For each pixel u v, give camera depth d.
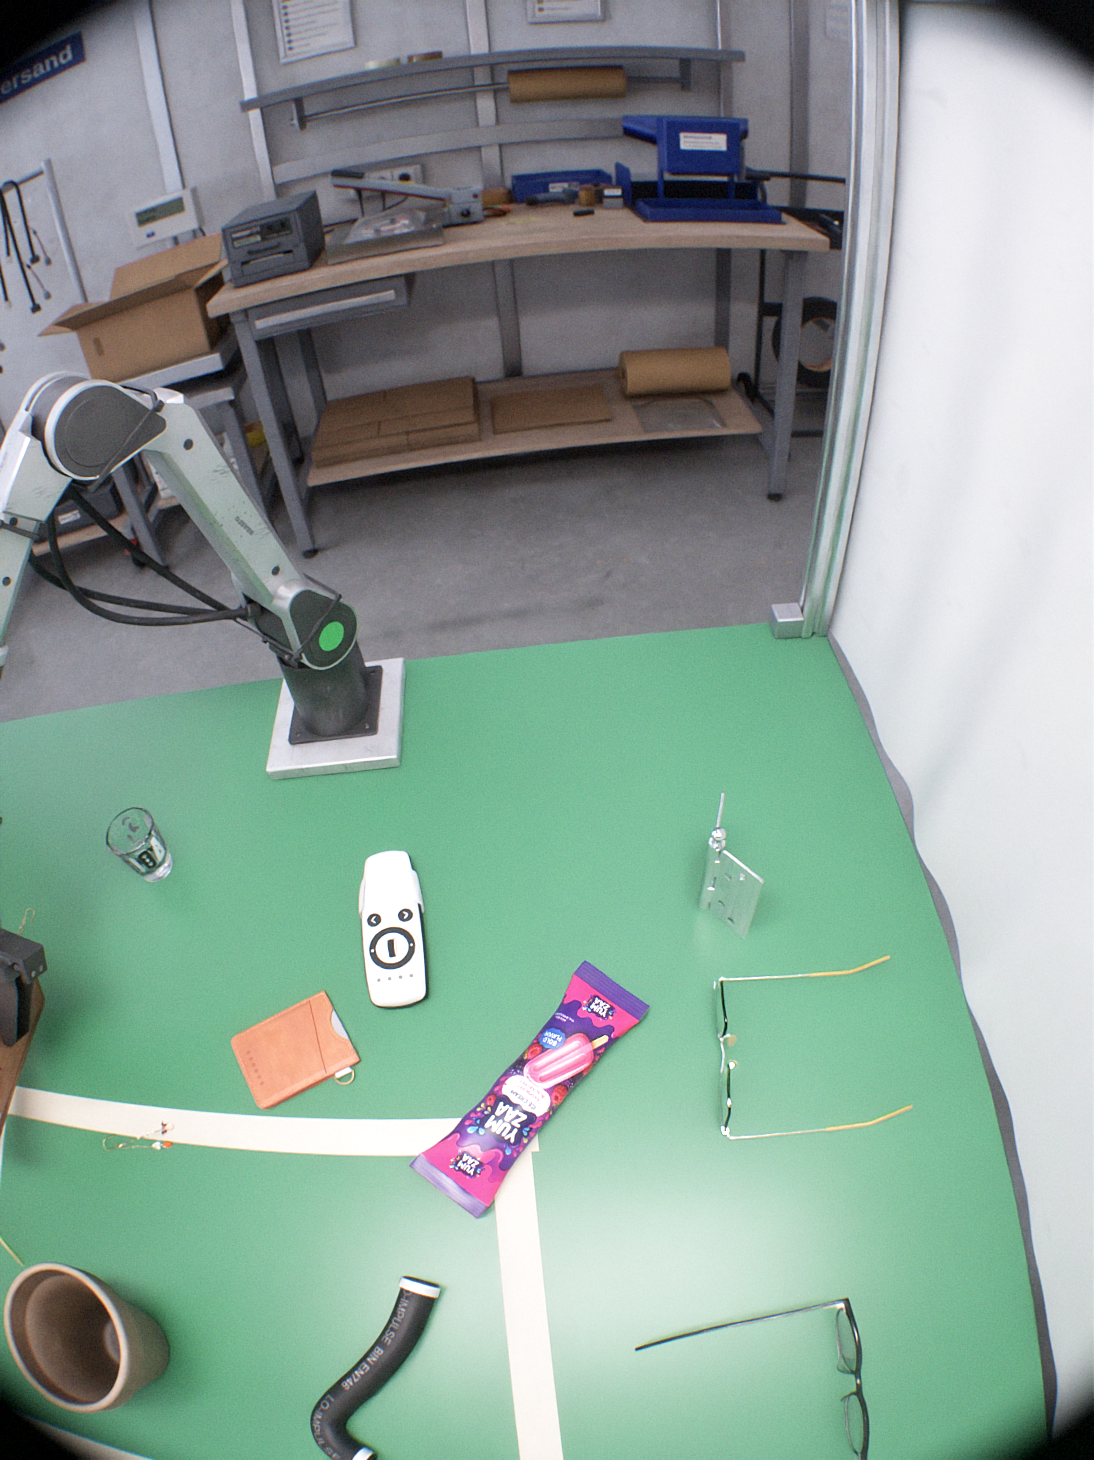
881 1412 0.325
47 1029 0.547
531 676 0.780
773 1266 0.416
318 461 2.275
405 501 2.470
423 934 0.588
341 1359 0.383
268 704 0.783
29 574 2.498
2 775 0.747
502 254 1.617
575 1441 0.341
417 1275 0.428
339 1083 0.525
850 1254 0.412
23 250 1.871
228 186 1.937
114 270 2.059
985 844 0.513
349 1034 0.551
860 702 1.781
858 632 0.728
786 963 0.566
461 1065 0.533
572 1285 0.421
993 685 0.477
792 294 1.804
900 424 0.553
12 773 0.748
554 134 1.933
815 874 0.614
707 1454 0.325
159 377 1.834
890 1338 0.364
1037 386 0.364
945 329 0.451
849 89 0.387
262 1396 0.357
